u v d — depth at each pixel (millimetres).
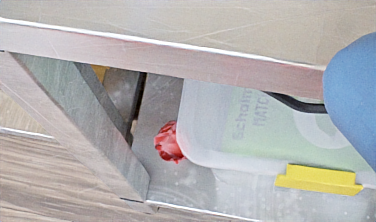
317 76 289
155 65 317
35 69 393
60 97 451
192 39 288
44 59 406
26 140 1122
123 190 823
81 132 524
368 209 877
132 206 986
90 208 1078
